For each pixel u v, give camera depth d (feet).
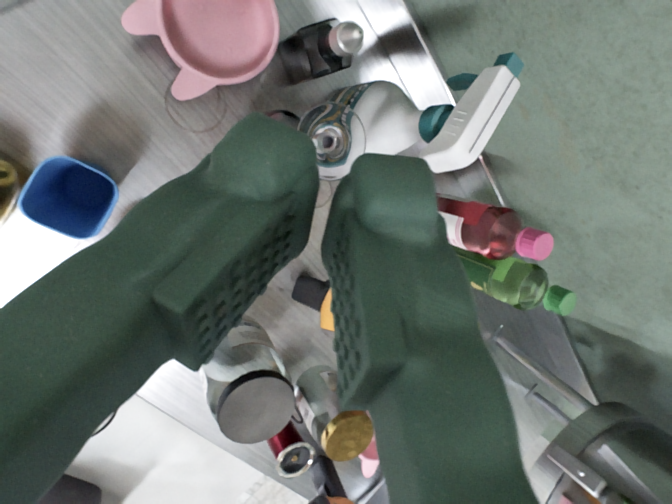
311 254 1.801
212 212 0.205
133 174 1.407
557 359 2.815
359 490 2.344
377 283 0.198
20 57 1.203
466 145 0.932
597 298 1.926
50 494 1.606
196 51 1.321
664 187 1.197
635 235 1.427
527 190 1.743
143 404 1.767
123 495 1.836
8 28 1.186
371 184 0.217
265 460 1.980
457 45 1.428
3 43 1.188
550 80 1.230
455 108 0.989
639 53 0.988
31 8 1.194
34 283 0.167
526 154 1.576
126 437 1.770
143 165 1.414
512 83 0.933
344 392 0.214
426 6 1.399
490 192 1.898
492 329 2.500
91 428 0.175
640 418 1.915
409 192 0.216
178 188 0.219
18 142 1.242
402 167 0.224
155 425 1.817
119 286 0.172
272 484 5.283
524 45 1.208
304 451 1.518
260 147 0.214
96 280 0.173
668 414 2.279
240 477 2.102
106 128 1.333
